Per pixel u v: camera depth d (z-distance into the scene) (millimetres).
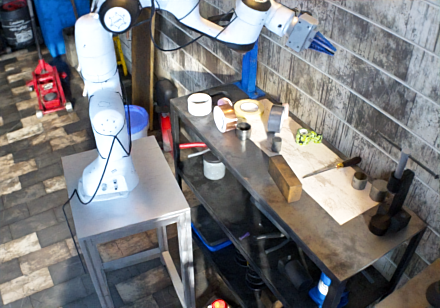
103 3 1073
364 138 1571
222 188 2061
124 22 1085
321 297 1561
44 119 3367
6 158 2982
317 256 1285
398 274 1538
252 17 1213
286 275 1679
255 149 1682
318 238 1339
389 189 1237
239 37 1257
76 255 2340
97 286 1535
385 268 1688
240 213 1937
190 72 2751
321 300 1562
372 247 1308
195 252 2383
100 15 1072
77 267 2277
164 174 1597
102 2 1089
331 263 1263
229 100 1927
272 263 1724
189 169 2163
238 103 1898
